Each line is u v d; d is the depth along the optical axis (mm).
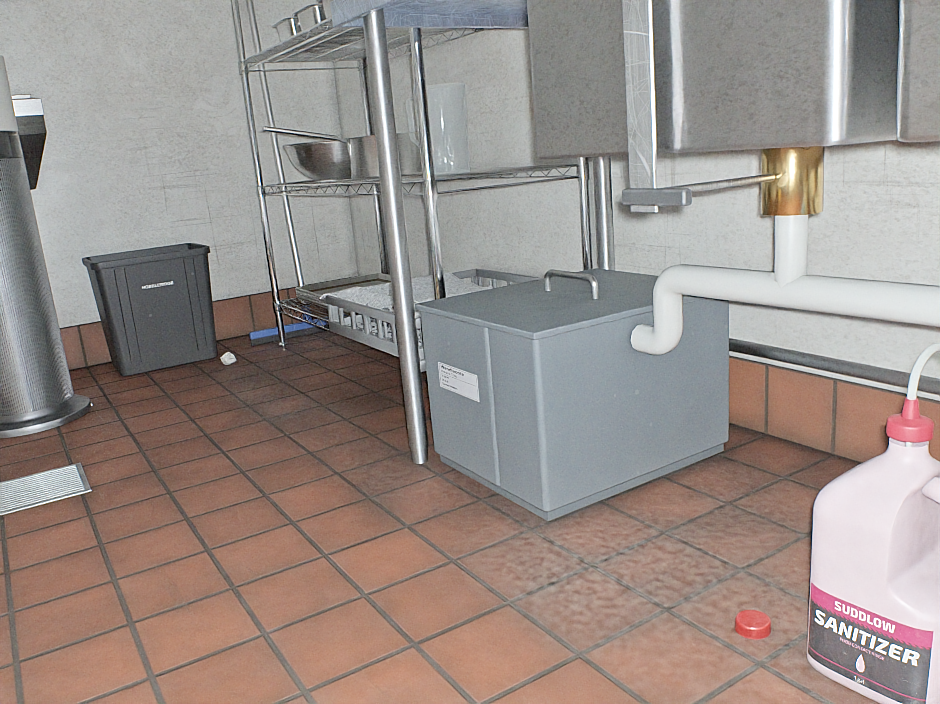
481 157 2273
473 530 1306
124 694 956
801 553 1144
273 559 1265
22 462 1808
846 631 840
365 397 2083
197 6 2695
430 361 1537
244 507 1469
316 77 2968
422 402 1580
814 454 1481
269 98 2791
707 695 872
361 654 1002
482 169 2127
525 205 2142
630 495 1383
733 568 1123
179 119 2730
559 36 979
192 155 2774
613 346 1314
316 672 973
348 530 1344
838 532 824
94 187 2620
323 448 1739
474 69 2211
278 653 1017
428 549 1256
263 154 2910
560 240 2045
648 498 1365
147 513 1477
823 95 698
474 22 1559
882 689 818
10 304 1969
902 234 1276
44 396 2056
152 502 1525
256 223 2941
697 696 872
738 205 1546
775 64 733
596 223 1779
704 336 1433
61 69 2505
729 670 909
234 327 2955
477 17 1561
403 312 1523
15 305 1977
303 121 2970
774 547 1168
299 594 1155
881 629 805
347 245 3154
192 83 2732
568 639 996
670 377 1403
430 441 1726
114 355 2537
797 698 852
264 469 1647
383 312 1848
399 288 1512
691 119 832
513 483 1366
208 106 2775
